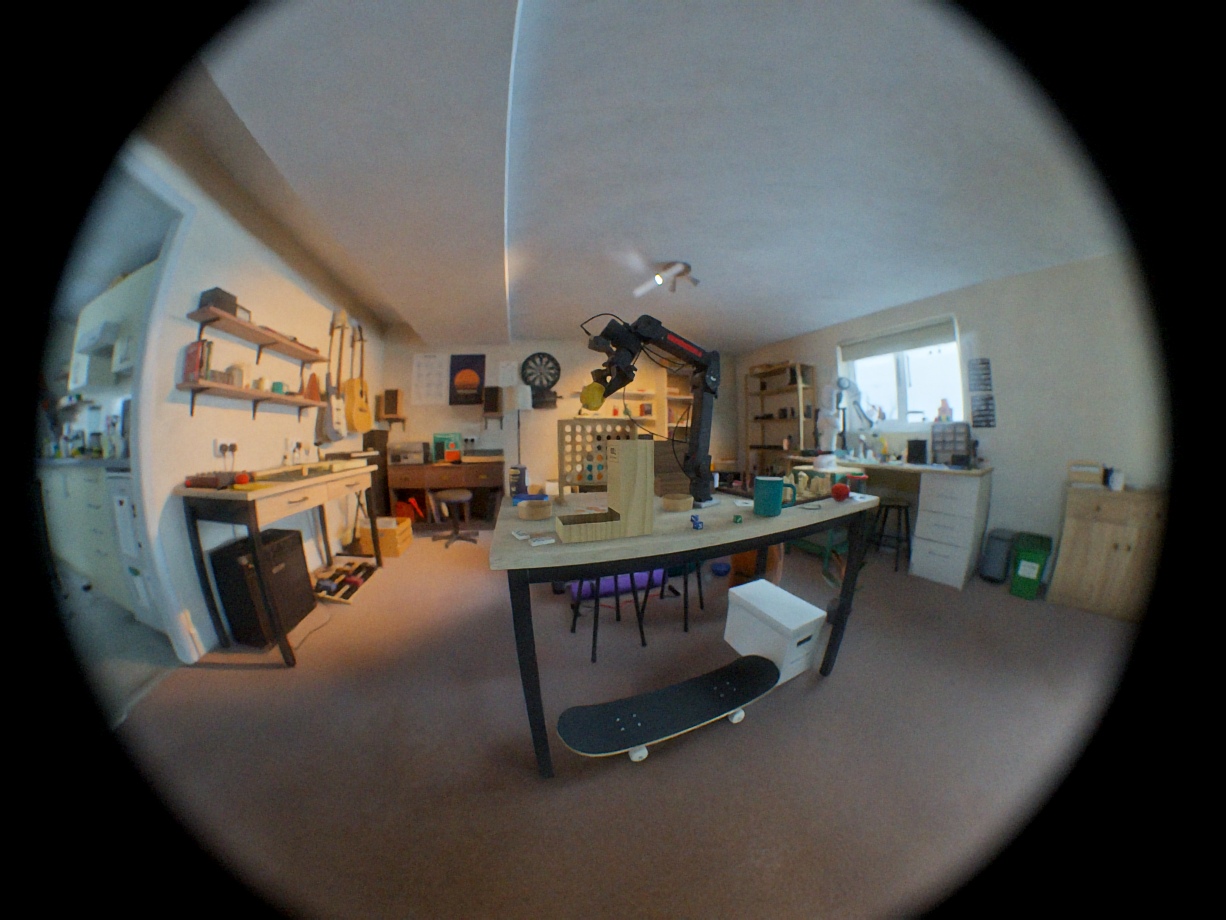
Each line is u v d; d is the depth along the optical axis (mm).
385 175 805
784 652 905
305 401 1489
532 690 573
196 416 713
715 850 330
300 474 1203
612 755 683
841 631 866
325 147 545
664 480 1069
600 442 1023
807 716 710
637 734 695
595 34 419
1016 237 554
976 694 425
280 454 1420
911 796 253
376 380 2986
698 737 729
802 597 1542
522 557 534
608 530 629
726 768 587
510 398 3142
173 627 399
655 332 841
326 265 1641
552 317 2924
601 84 617
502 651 1212
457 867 262
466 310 2381
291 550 1105
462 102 574
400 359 3154
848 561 880
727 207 1262
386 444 2989
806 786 446
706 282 2144
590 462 1014
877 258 1369
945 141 394
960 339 1381
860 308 2143
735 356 4305
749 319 2827
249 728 368
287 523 1441
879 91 367
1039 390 803
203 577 616
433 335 2902
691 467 903
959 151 390
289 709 541
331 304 1888
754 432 4010
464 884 221
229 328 826
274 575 937
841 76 384
